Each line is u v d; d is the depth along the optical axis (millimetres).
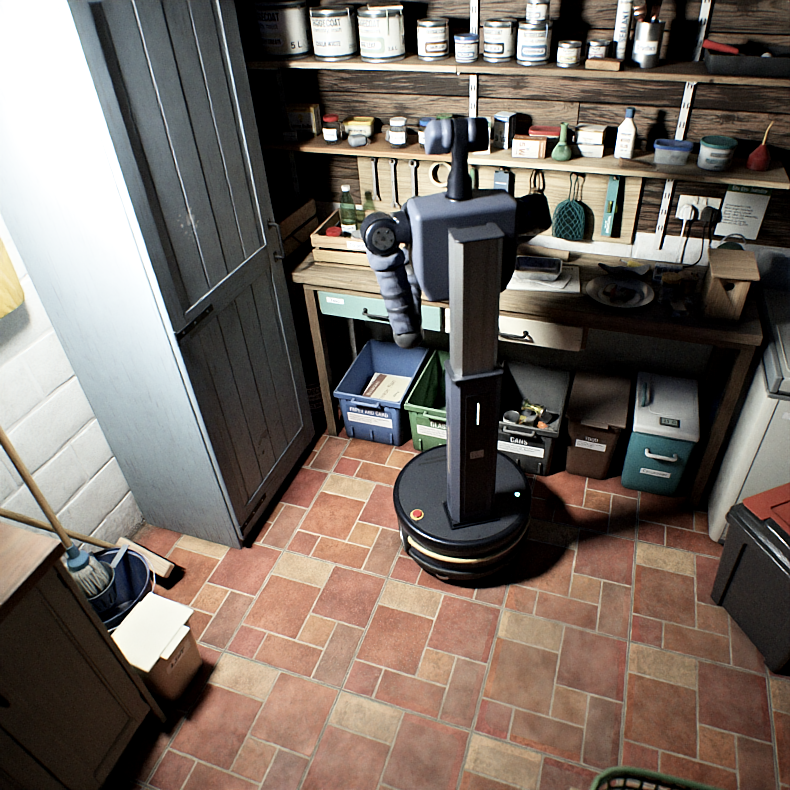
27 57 1390
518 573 2343
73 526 2215
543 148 2134
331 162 2638
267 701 1990
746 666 2024
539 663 2062
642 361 2755
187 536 2533
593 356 2820
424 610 2233
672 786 1229
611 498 2620
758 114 2038
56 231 1705
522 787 1770
